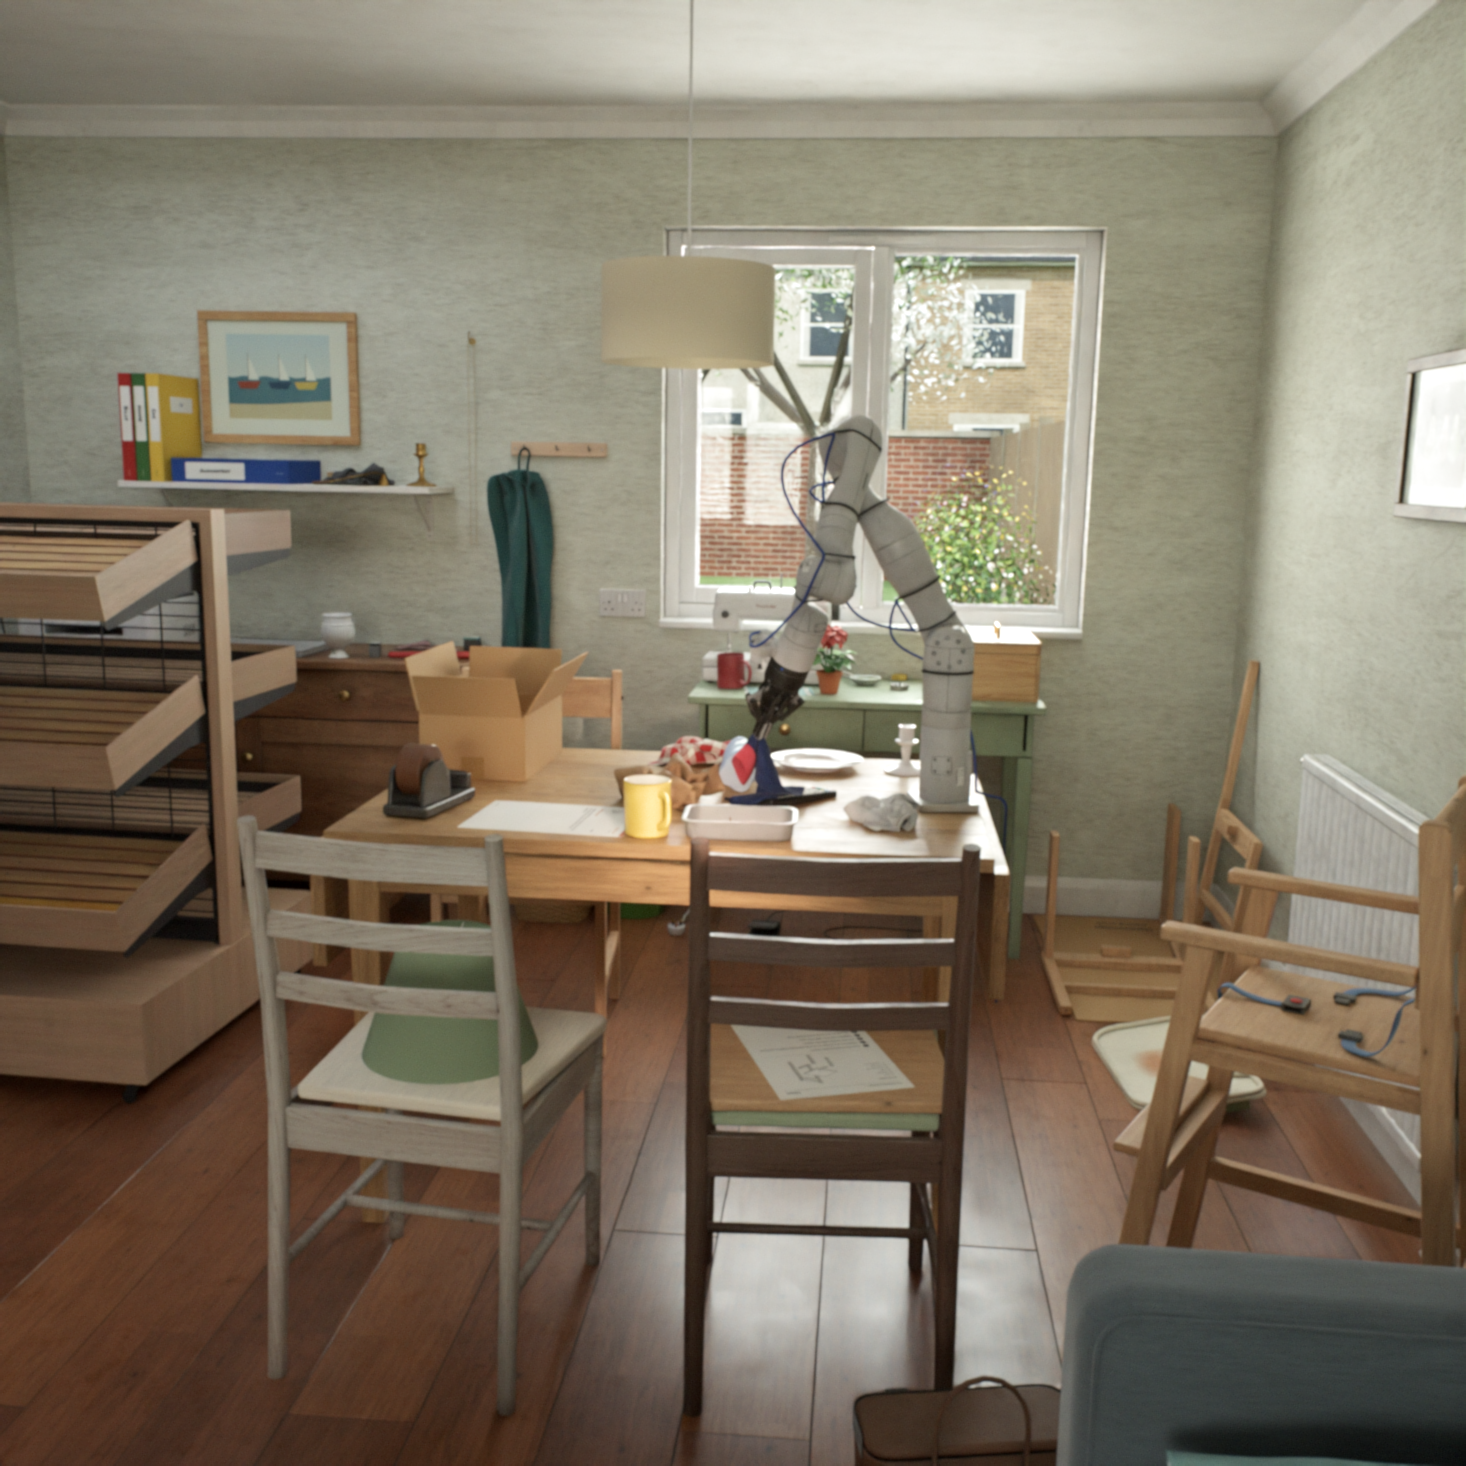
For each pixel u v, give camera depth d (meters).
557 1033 2.415
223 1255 2.563
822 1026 2.047
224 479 4.348
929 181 4.261
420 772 2.602
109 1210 2.710
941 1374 2.138
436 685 2.869
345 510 4.598
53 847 3.383
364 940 2.052
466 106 4.273
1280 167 4.117
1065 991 3.840
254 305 4.509
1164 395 4.306
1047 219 4.249
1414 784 2.949
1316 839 3.305
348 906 2.652
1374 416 3.263
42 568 3.109
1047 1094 3.277
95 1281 2.479
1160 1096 2.207
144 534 3.343
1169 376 4.295
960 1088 2.080
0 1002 3.129
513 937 4.283
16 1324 2.356
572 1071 2.354
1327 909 3.206
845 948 2.008
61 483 4.668
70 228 4.520
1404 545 3.051
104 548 3.227
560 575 4.570
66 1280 2.481
